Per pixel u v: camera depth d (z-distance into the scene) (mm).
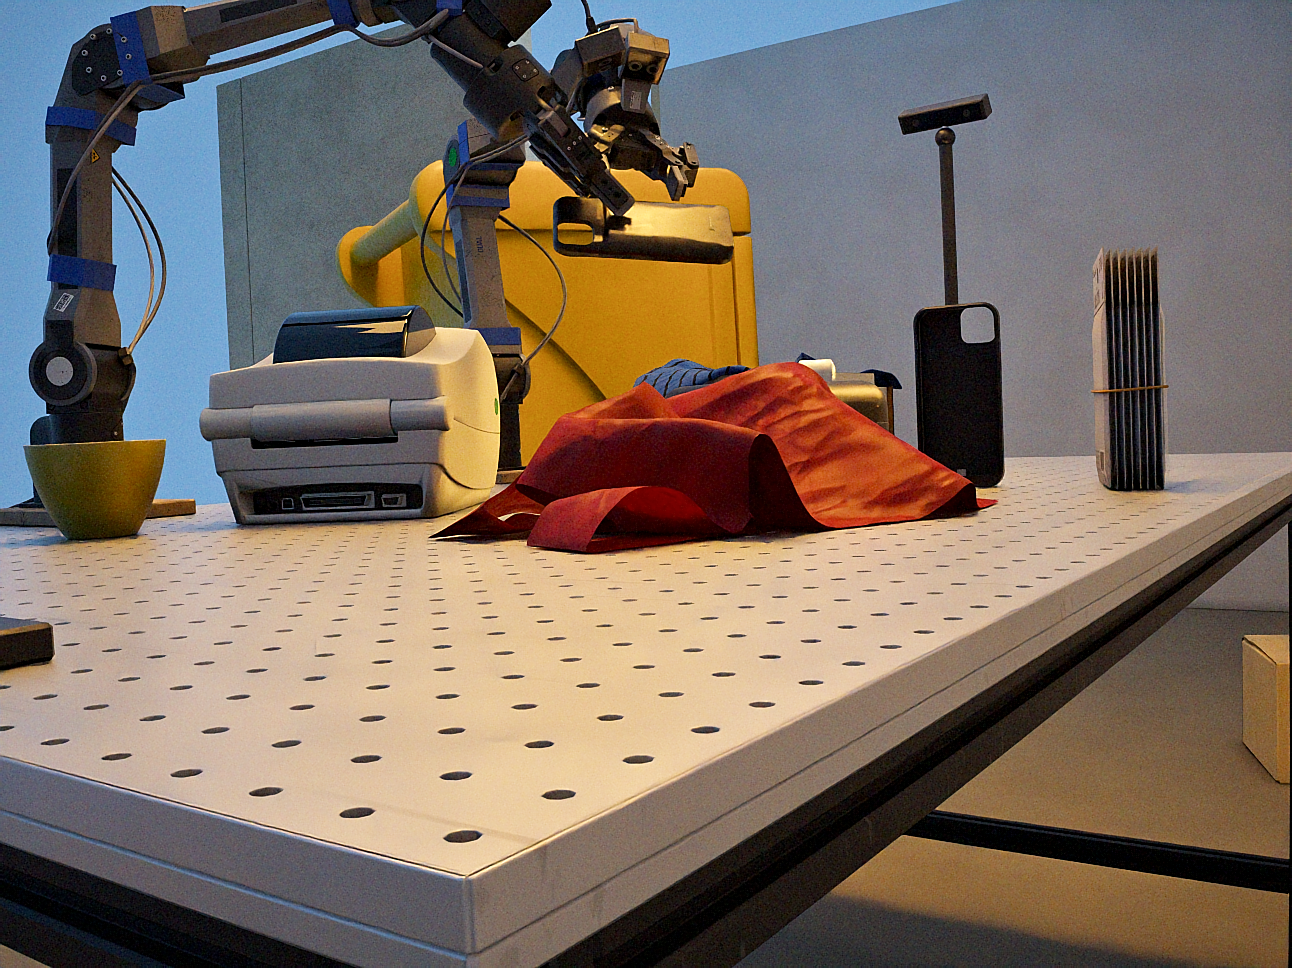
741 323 2434
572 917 197
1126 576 519
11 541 879
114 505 862
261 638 399
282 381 928
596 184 1042
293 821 205
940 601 416
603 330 2322
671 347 2385
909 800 342
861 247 5225
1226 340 4420
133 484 867
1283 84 4251
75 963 263
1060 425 4789
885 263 5167
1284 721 2396
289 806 214
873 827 322
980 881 1993
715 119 5596
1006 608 395
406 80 5197
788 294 5439
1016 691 449
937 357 1052
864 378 1534
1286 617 4246
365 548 708
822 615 398
